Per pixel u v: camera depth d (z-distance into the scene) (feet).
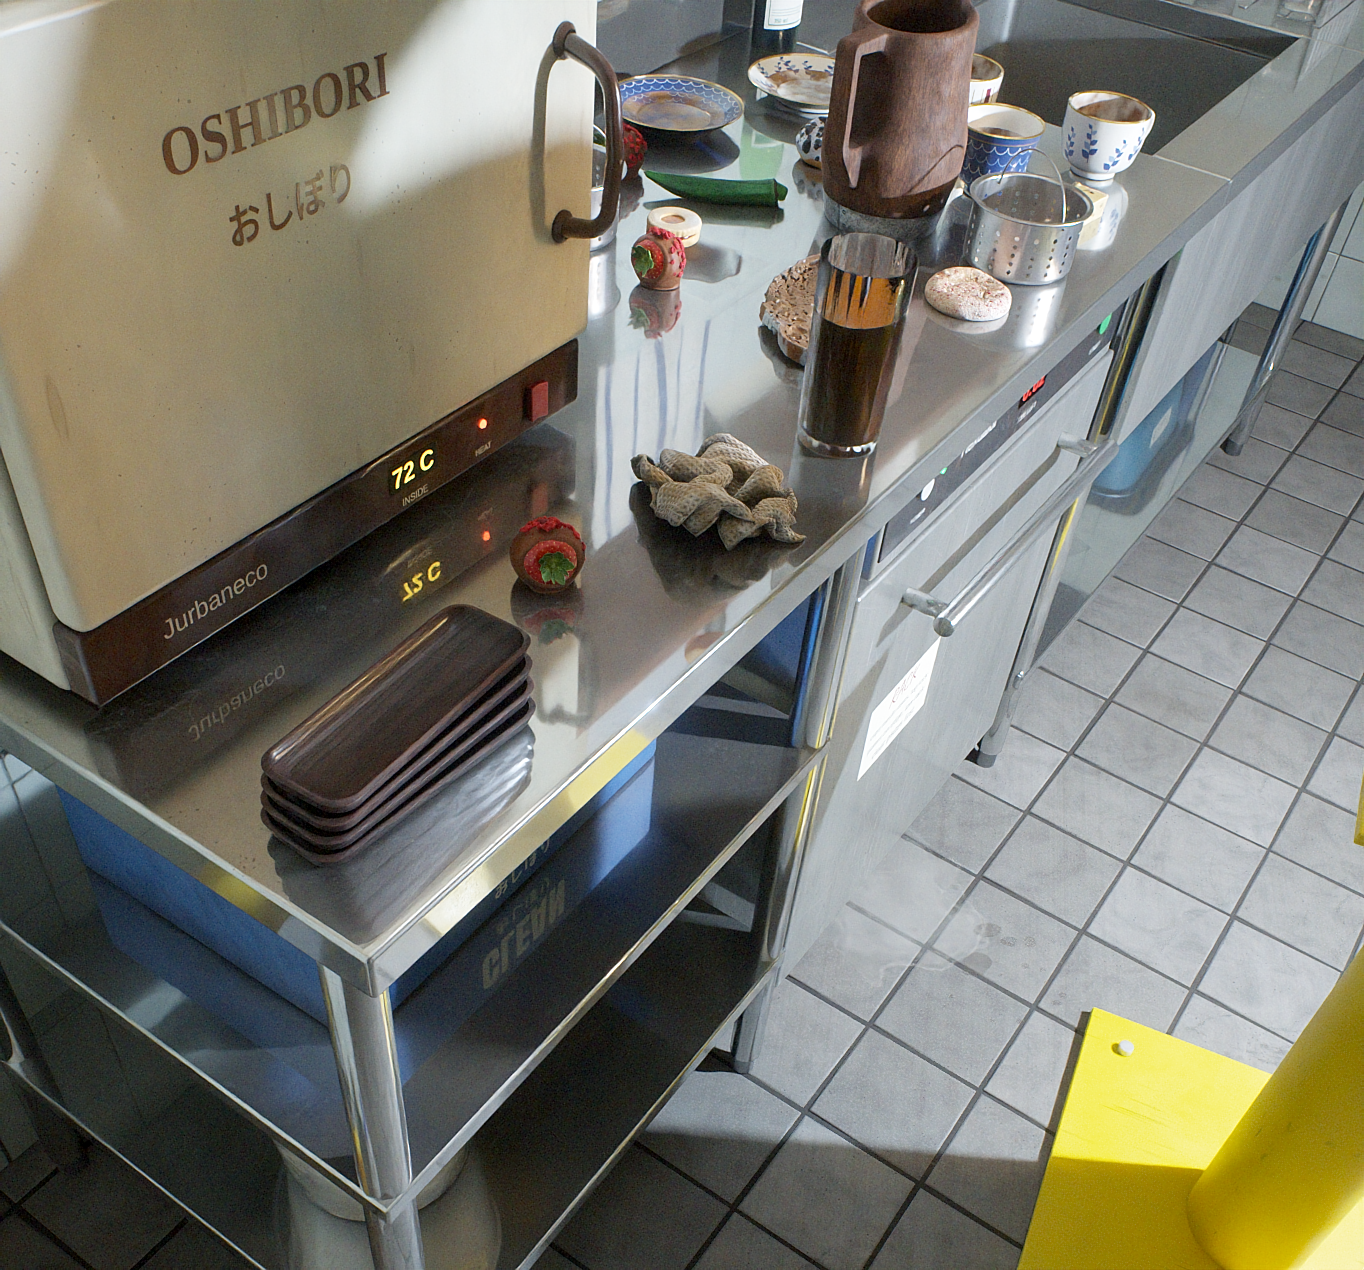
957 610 4.235
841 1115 5.402
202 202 2.191
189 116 2.100
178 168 2.126
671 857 3.852
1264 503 8.548
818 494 3.287
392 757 2.379
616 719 2.714
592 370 3.595
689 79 4.828
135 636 2.540
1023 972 5.945
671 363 3.648
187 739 2.594
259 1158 4.288
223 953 3.478
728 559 3.090
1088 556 6.981
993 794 6.666
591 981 3.548
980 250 4.079
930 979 5.884
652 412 3.479
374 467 2.878
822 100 4.908
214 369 2.368
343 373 2.633
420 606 2.903
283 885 2.376
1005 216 3.953
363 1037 2.641
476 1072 3.342
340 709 2.437
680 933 5.001
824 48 5.326
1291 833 6.629
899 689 4.773
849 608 3.813
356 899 2.366
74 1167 4.977
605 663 2.824
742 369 3.653
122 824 2.557
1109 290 4.124
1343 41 5.829
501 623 2.602
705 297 3.907
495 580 2.980
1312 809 6.752
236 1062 3.314
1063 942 6.073
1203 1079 5.581
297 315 2.468
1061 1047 5.694
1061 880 6.315
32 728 2.584
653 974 4.870
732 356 3.695
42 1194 4.948
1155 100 6.296
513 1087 3.368
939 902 6.177
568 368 3.295
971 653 5.418
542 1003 3.491
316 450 2.670
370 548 3.024
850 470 3.366
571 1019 3.483
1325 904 6.335
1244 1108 5.502
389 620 2.866
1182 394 8.148
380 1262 3.344
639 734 2.763
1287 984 6.002
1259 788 6.823
